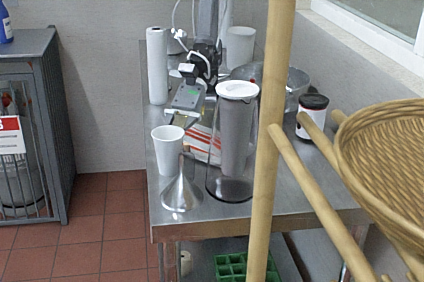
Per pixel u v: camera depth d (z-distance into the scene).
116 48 2.226
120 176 2.521
